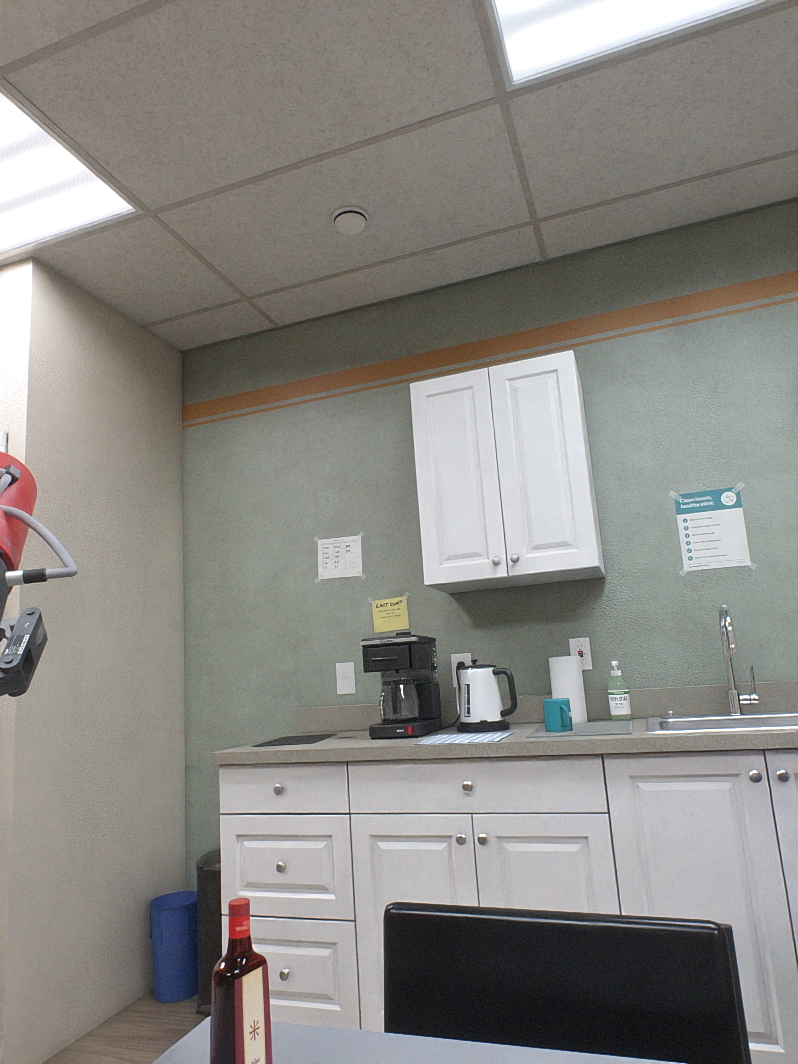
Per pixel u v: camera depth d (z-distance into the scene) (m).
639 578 2.520
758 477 2.442
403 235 2.593
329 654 2.874
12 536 0.537
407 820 2.045
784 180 2.435
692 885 1.779
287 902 2.127
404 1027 0.843
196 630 3.105
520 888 1.914
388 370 2.992
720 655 2.393
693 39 1.848
